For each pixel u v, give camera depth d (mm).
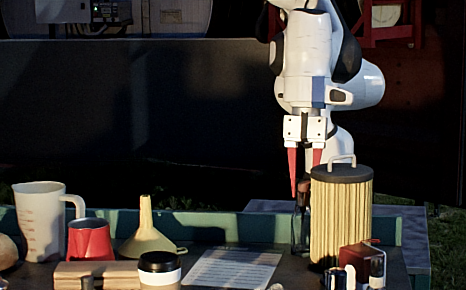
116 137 5372
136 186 4846
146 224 1458
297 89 1431
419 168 4321
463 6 3971
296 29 1436
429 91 4210
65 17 5434
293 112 1459
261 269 1412
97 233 1321
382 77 1763
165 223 1578
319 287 1327
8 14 5947
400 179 4421
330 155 1750
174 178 4999
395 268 1411
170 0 5777
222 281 1357
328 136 1738
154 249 1438
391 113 4384
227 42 5157
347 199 1354
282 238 1555
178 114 5290
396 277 1367
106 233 1338
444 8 4077
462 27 3992
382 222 1525
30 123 5425
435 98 4193
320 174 1362
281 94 1474
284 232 1552
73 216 1598
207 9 5765
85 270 1248
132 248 1442
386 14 3998
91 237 1317
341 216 1362
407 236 1775
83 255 1316
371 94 1750
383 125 4426
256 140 5262
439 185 4267
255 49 5145
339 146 1749
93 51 5273
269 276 1378
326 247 1377
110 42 5248
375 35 3826
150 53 5231
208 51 5183
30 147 5459
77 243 1311
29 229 1442
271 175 4954
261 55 5148
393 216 1522
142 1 5803
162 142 5340
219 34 6641
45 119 5406
